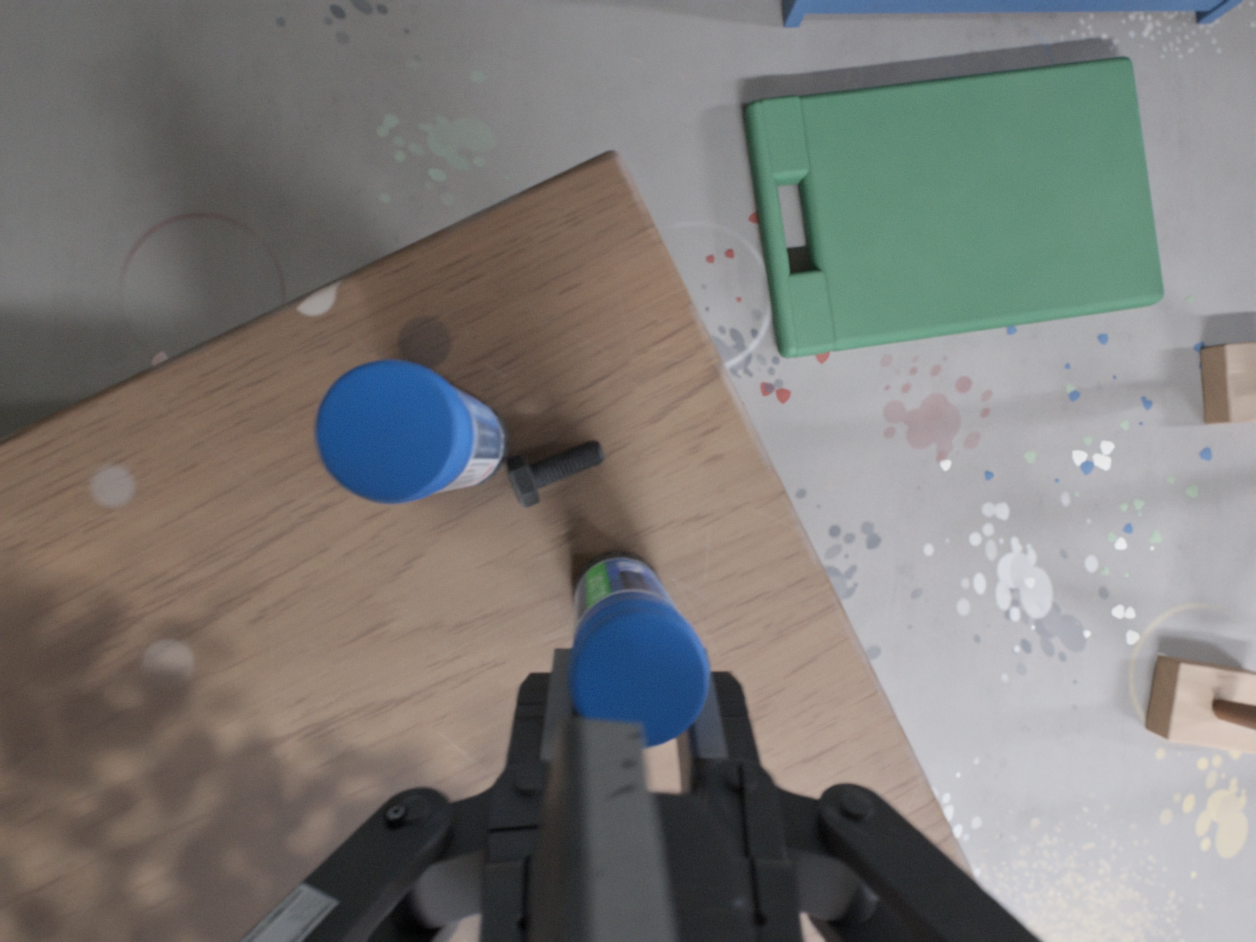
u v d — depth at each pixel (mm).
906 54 900
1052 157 876
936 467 905
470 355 234
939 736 907
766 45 889
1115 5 880
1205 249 925
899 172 864
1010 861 914
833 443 897
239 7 851
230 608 229
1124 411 920
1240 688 891
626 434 237
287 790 230
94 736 227
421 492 141
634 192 237
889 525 902
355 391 140
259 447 230
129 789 227
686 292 239
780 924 106
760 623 240
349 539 232
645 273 237
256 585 230
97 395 227
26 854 226
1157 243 888
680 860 58
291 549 231
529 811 130
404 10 863
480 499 234
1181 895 928
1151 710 917
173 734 229
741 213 888
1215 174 925
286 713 231
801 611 241
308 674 231
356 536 232
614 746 63
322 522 231
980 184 870
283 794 230
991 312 872
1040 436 913
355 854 122
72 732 226
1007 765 913
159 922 228
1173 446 924
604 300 236
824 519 897
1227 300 927
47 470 226
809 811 138
